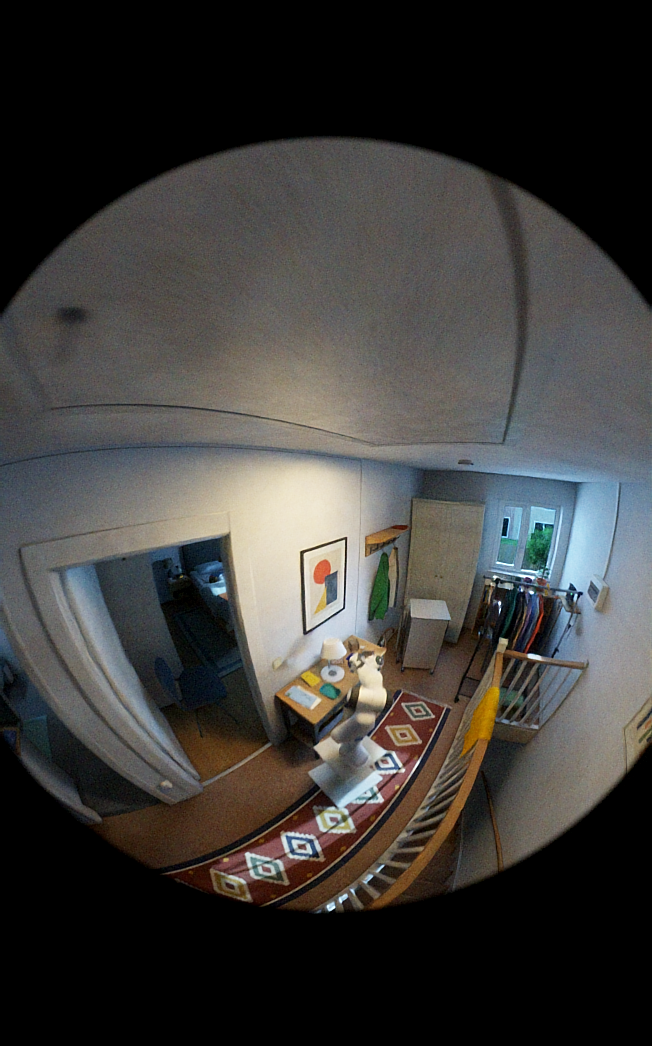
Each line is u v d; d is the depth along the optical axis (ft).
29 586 1.027
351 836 1.747
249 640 3.827
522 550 8.305
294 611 4.778
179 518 2.714
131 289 0.226
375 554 7.467
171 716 4.832
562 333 0.296
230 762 3.787
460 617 8.727
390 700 2.649
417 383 1.086
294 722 5.241
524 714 4.010
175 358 0.681
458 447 3.202
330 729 4.844
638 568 1.666
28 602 0.980
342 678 5.033
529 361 0.553
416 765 3.745
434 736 4.638
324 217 0.168
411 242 0.218
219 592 10.490
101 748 1.196
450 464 6.321
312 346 0.768
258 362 0.873
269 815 2.296
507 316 0.372
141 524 2.300
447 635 9.210
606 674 1.666
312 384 1.185
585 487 4.977
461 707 5.526
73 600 1.724
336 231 0.211
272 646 4.361
